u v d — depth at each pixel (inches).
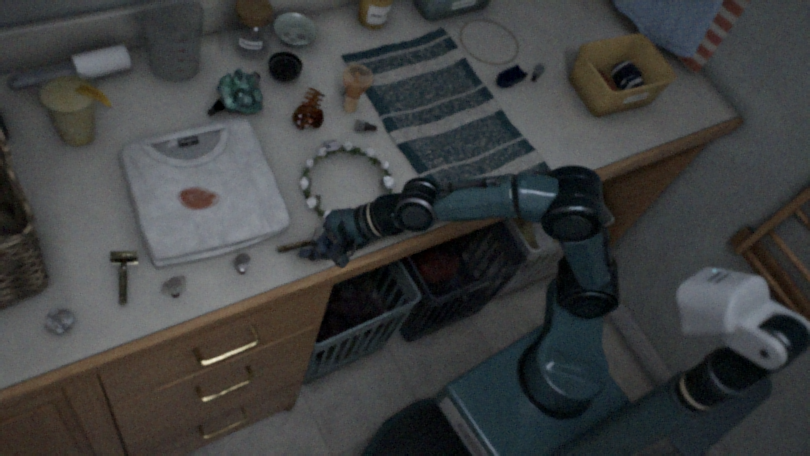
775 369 25.93
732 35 70.26
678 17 66.18
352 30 65.57
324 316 79.42
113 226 50.20
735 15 66.10
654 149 66.66
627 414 33.86
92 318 46.56
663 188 83.04
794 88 66.57
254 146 55.04
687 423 31.06
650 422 32.23
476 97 64.59
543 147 63.59
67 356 44.97
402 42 65.93
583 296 47.34
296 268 51.82
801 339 25.41
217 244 50.15
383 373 87.57
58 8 53.03
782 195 71.12
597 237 43.01
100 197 51.12
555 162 63.00
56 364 44.57
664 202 84.65
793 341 25.22
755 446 84.56
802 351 25.56
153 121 55.47
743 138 72.85
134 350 46.19
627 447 34.58
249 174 53.54
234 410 68.92
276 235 52.83
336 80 62.00
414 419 75.47
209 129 54.61
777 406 79.93
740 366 27.17
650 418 32.13
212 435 67.16
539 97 66.73
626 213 89.52
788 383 77.67
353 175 57.23
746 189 74.45
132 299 47.83
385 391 86.46
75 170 51.76
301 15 63.48
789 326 25.55
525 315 96.48
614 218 91.67
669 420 31.25
